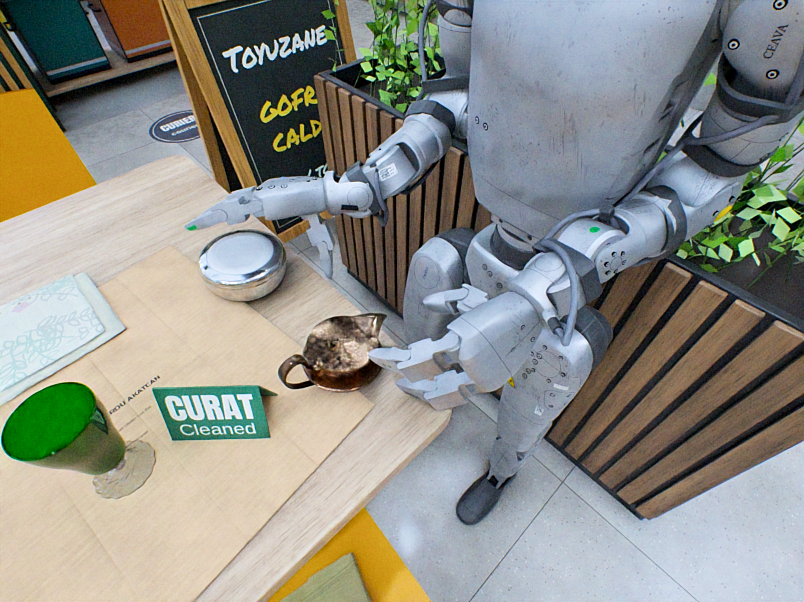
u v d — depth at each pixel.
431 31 0.815
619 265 0.397
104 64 2.491
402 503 1.089
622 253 0.390
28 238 0.637
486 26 0.383
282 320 0.540
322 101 1.084
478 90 0.432
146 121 2.328
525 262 0.556
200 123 1.282
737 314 0.598
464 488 1.113
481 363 0.377
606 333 0.592
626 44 0.311
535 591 0.970
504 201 0.489
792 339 0.562
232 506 0.396
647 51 0.308
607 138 0.364
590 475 1.122
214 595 0.356
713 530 1.050
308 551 0.377
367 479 0.416
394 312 1.485
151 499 0.400
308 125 1.343
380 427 0.450
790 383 0.595
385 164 0.502
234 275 0.516
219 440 0.436
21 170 0.883
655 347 0.732
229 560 0.369
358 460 0.428
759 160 0.374
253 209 0.505
